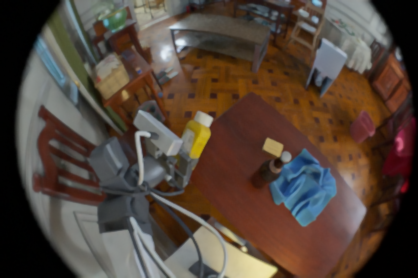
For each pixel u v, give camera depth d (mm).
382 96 1552
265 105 619
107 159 180
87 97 698
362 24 1300
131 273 88
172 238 968
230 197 460
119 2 1753
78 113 864
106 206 153
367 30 1269
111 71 658
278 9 1535
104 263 252
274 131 562
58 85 601
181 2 2823
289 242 363
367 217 784
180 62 1908
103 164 176
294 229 385
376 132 1302
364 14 1062
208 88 1654
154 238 802
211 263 389
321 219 383
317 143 1307
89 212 427
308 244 343
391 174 708
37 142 233
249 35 1451
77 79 559
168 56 2005
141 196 201
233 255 404
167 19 2885
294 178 468
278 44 2138
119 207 152
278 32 2027
